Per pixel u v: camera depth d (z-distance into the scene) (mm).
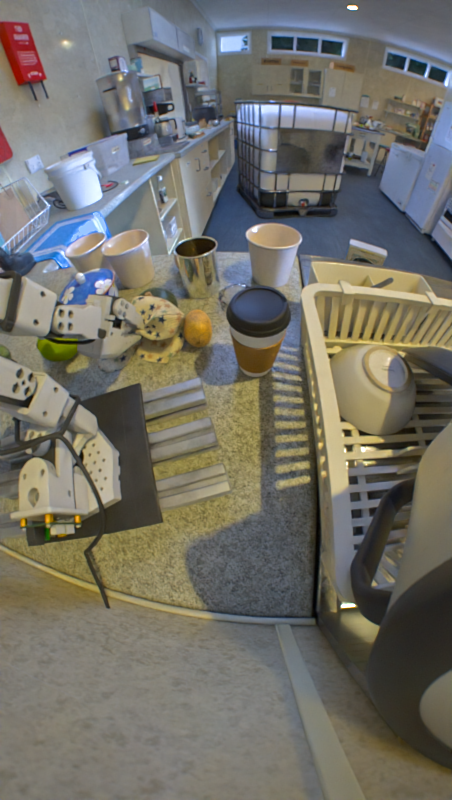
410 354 219
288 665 113
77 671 79
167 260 448
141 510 206
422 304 249
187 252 355
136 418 250
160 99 1037
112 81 717
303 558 211
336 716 65
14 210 542
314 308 237
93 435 215
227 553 218
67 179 591
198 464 262
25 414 134
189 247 349
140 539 225
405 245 2096
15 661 66
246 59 2827
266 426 279
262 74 2996
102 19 507
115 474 213
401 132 3469
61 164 534
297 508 235
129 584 202
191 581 205
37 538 131
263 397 296
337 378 270
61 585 184
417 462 251
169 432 248
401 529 206
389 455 243
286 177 1905
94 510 196
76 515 167
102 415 253
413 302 248
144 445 236
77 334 179
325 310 301
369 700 71
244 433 276
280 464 258
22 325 119
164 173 1215
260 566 210
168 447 240
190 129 1599
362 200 2717
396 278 300
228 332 346
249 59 2823
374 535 146
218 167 2407
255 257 345
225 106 3882
